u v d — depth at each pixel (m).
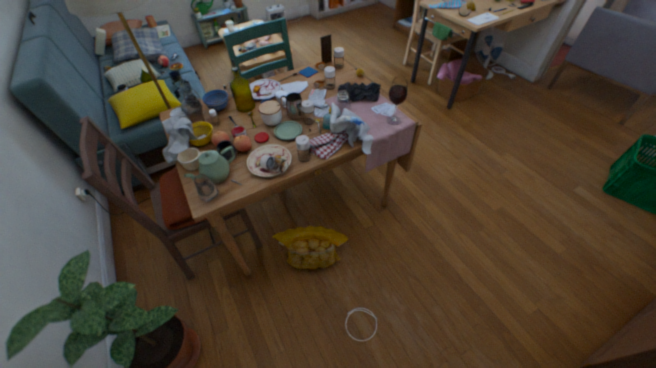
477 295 1.683
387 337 1.565
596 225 1.932
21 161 1.475
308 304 1.688
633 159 1.894
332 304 1.683
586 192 2.099
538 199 2.078
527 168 2.261
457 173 2.257
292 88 1.723
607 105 2.694
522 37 2.893
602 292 1.666
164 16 3.432
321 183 2.248
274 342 1.571
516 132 2.517
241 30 1.800
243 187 1.273
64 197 1.706
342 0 4.104
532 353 1.493
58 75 1.787
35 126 1.741
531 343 1.521
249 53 1.903
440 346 1.529
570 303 1.636
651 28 2.127
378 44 3.590
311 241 1.616
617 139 2.417
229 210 1.329
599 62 2.454
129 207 1.249
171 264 1.877
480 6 2.381
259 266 1.845
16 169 1.412
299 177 1.408
